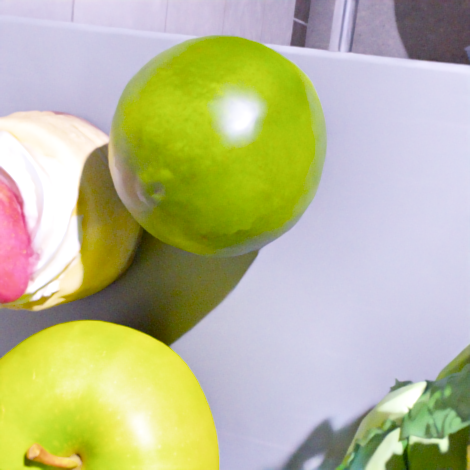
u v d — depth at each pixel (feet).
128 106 0.722
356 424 0.939
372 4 3.545
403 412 0.613
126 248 0.932
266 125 0.689
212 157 0.676
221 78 0.691
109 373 0.764
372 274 0.900
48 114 0.949
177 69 0.704
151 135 0.692
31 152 0.848
